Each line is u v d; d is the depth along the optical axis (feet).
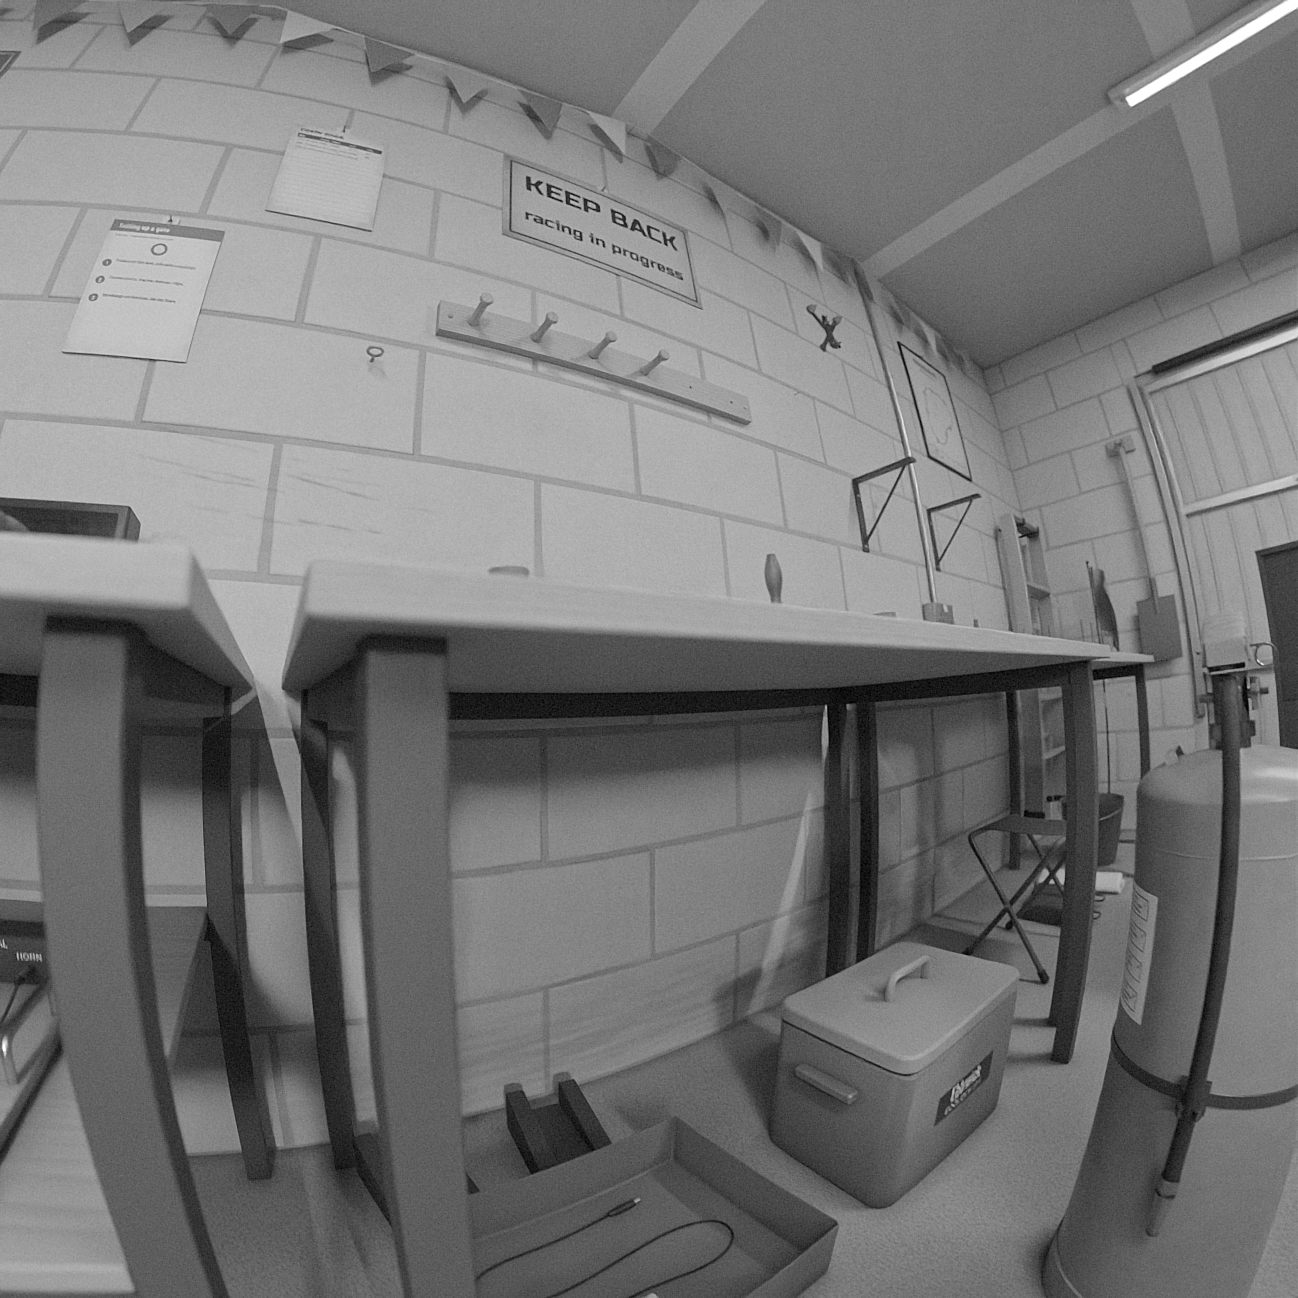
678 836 3.340
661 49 3.554
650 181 4.451
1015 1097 1.833
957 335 7.100
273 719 2.462
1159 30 1.874
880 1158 1.515
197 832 2.218
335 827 2.496
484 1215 1.599
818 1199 1.594
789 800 3.817
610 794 3.177
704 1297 1.186
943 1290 0.938
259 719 2.433
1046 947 3.302
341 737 2.593
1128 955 1.054
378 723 0.729
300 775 2.470
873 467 5.133
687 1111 2.417
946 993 1.971
